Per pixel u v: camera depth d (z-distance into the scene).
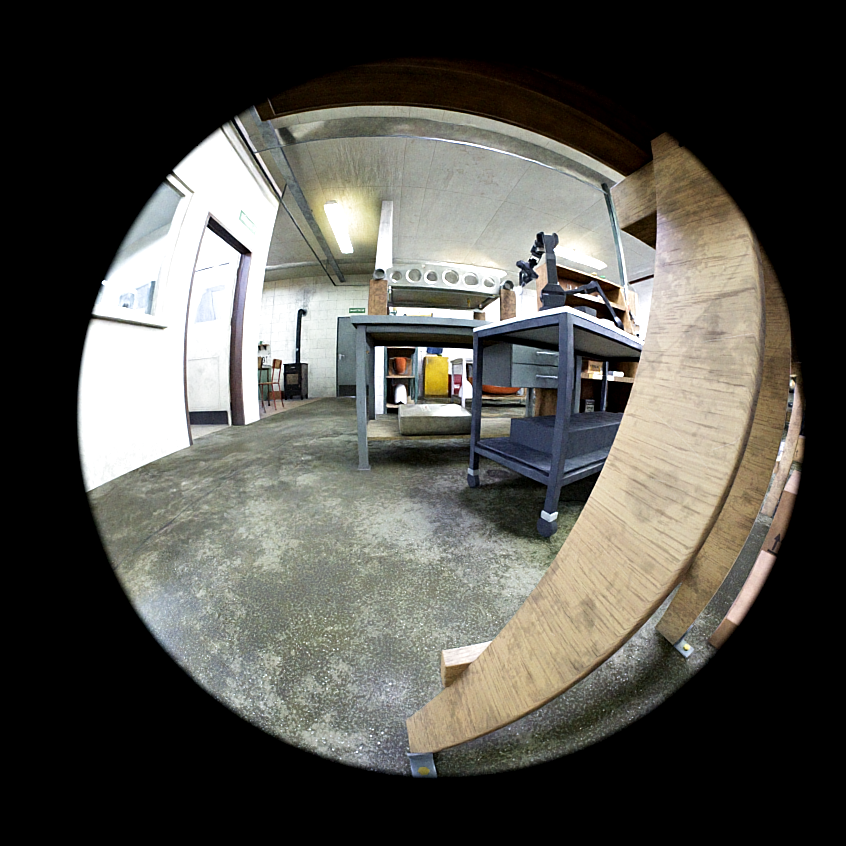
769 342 0.098
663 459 0.085
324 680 0.242
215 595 0.342
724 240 0.051
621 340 0.759
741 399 0.052
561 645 0.093
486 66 0.063
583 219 2.823
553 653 0.094
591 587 0.097
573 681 0.079
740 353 0.053
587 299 1.874
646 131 0.090
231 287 1.954
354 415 3.124
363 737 0.150
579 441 0.825
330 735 0.141
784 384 0.089
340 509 0.861
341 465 1.329
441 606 0.456
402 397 3.387
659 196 0.087
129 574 0.235
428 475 1.245
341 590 0.477
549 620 0.110
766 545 0.265
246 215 1.638
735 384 0.055
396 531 0.753
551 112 0.091
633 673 0.206
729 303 0.056
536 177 2.138
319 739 0.128
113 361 0.606
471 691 0.131
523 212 2.972
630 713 0.130
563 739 0.130
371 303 1.225
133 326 0.726
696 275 0.073
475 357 1.011
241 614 0.324
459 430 1.359
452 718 0.126
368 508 0.889
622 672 0.218
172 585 0.299
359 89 0.074
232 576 0.422
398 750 0.136
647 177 0.115
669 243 0.088
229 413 2.178
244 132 0.915
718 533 0.183
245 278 2.016
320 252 4.171
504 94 0.082
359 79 0.064
